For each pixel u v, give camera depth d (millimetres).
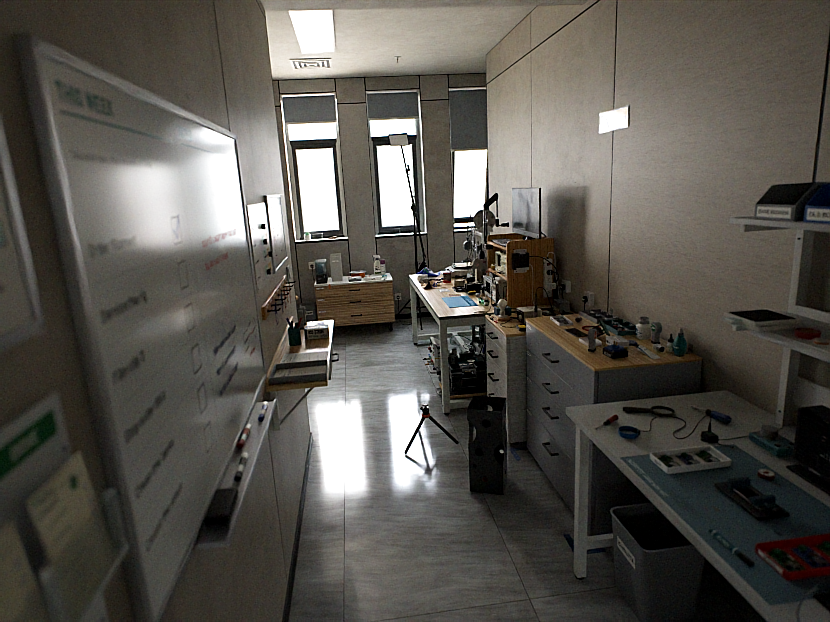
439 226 6476
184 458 1038
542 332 2794
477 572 2275
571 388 2477
